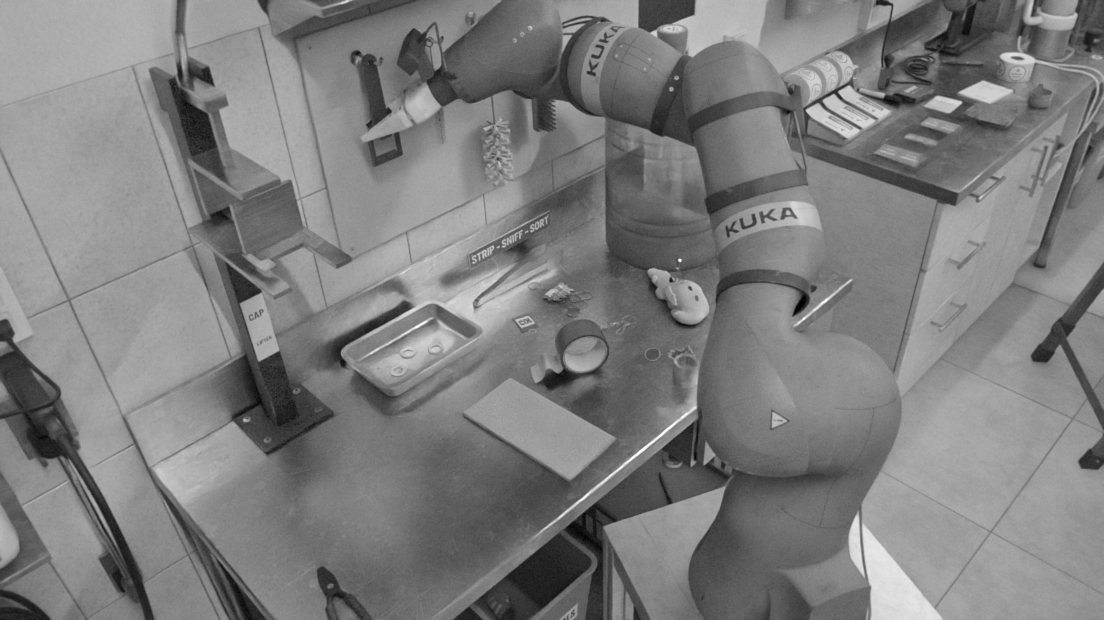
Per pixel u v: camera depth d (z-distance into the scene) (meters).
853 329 2.508
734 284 1.035
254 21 1.281
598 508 2.050
